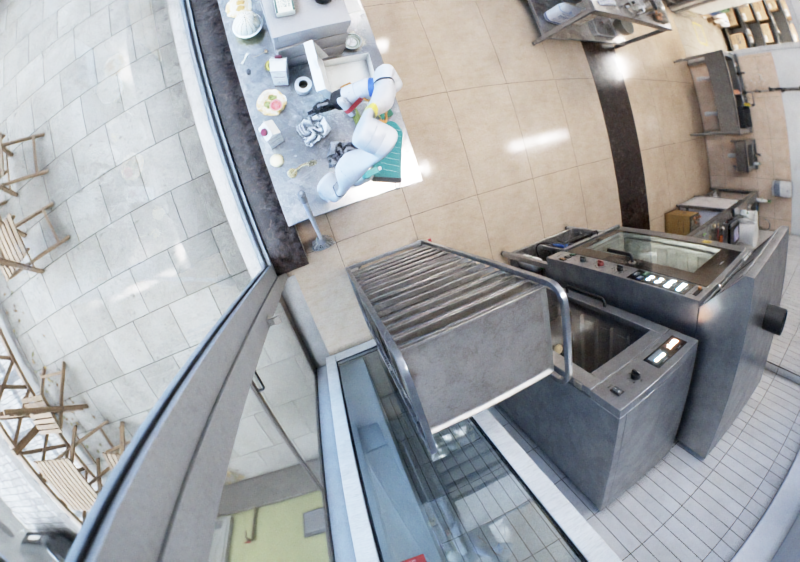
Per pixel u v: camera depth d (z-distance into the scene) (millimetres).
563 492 1384
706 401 1036
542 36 2120
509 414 2040
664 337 1129
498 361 1132
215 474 484
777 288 892
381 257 2308
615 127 2722
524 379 1193
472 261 1587
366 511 1109
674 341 1073
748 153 2498
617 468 1057
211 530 382
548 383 1392
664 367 985
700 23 2709
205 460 477
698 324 1035
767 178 2376
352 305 2521
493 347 1109
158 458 368
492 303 1165
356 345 2617
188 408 516
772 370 1181
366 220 2378
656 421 1054
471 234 2616
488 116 2384
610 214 2965
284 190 1382
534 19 2216
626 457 1054
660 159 3009
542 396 1490
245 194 1799
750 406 1127
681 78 2831
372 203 2356
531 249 2652
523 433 1895
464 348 1078
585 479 1251
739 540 592
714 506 828
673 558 750
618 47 2391
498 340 1107
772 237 853
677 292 1131
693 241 1489
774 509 540
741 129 2284
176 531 309
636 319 1331
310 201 1424
